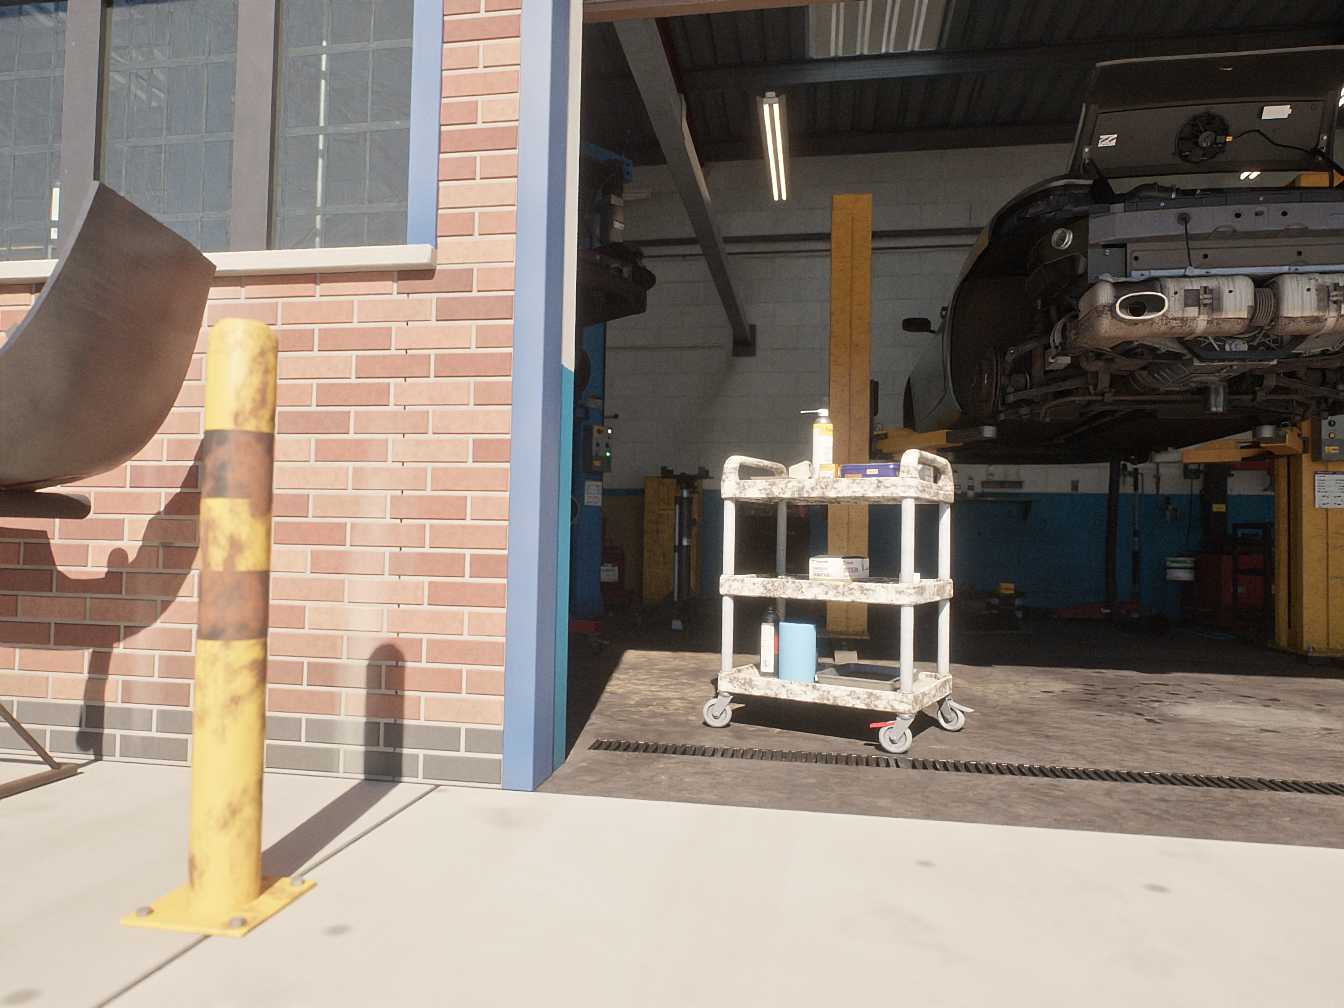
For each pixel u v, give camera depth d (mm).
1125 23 6636
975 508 8114
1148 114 3606
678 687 3844
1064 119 7937
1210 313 3102
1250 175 7252
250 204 2638
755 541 7582
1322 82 3440
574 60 2535
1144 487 7875
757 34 6955
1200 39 6733
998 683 4124
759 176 8569
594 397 7045
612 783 2328
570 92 2499
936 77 7113
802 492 2886
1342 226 3090
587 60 7335
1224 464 7605
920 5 6562
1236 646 5876
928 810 2146
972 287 4309
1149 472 7873
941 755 2704
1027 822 2067
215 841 1476
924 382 5731
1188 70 3444
